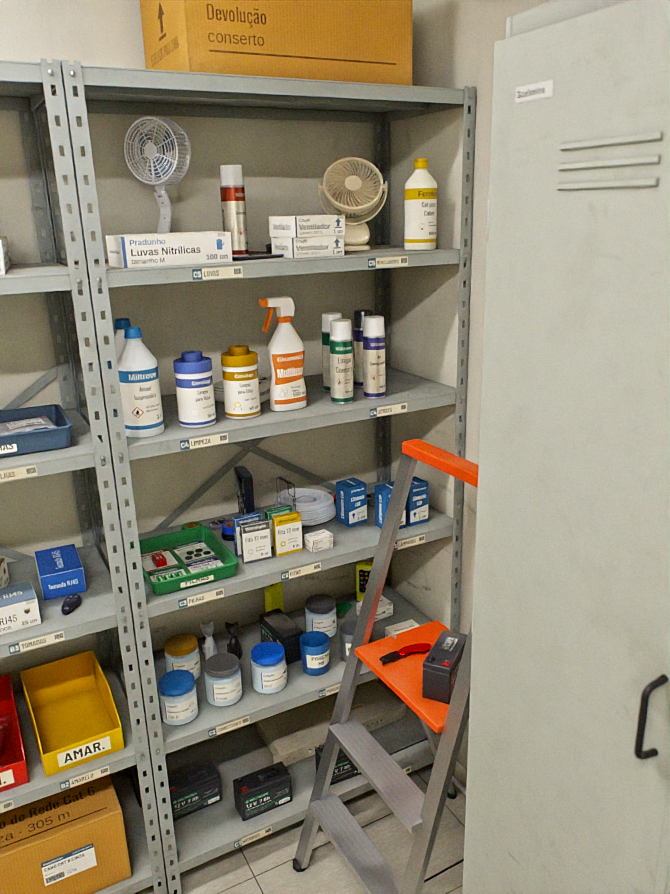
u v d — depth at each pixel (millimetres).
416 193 1777
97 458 1514
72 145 1341
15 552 1889
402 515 1818
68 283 1401
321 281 2112
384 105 1801
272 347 1728
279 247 1708
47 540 1934
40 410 1683
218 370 2035
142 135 1681
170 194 1849
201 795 2057
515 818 1340
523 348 1109
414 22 1870
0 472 1433
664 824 1018
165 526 2074
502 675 1300
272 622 2115
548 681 1190
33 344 1789
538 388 1095
